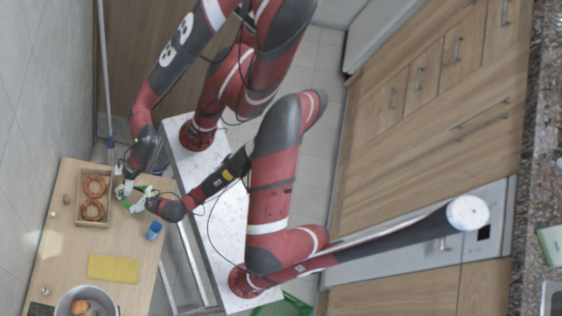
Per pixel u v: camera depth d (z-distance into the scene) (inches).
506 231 37.57
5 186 26.23
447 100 48.83
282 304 70.23
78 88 45.27
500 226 38.18
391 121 58.77
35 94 28.31
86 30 42.03
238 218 41.11
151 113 62.17
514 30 41.79
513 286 35.18
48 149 36.81
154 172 63.82
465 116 45.56
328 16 75.56
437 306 43.45
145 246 42.03
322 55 77.05
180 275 71.12
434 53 53.00
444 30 52.12
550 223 35.15
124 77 55.21
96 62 53.19
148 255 41.89
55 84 33.67
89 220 41.27
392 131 58.01
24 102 26.15
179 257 71.59
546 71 37.23
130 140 72.39
